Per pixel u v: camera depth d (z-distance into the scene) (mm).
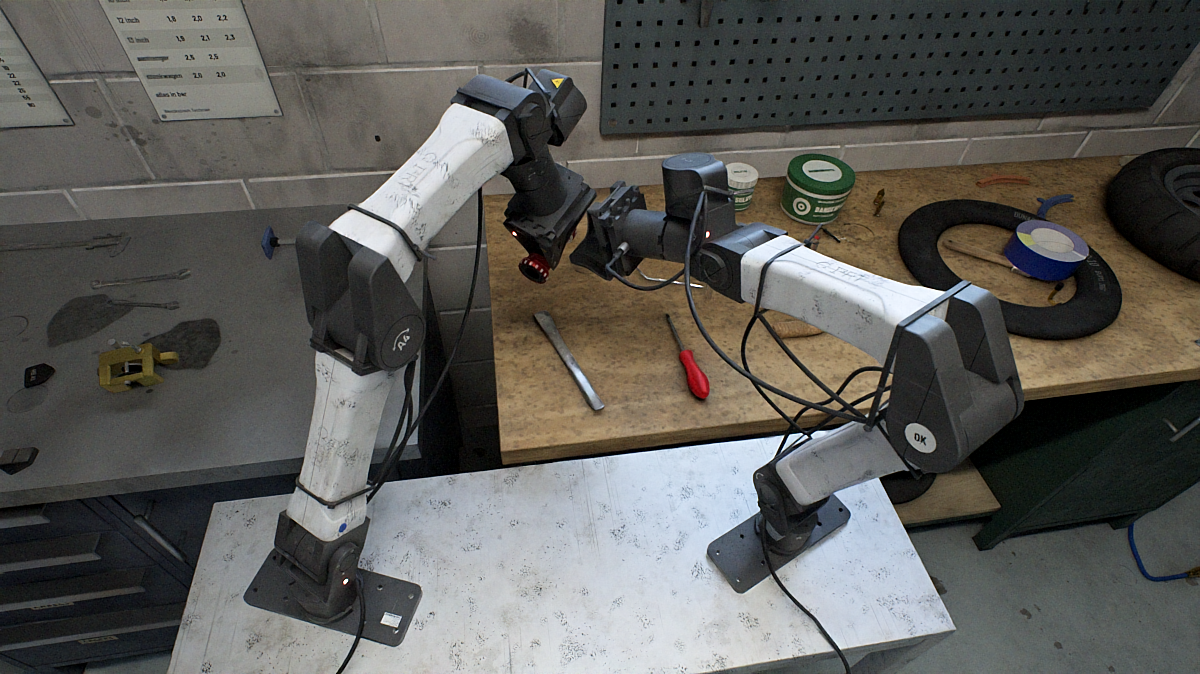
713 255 630
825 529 810
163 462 877
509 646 709
